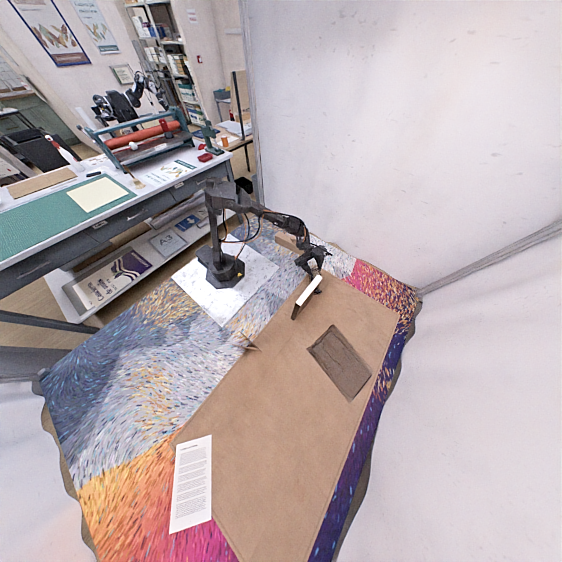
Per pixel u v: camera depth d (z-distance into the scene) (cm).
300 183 75.7
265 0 41.7
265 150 75.0
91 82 227.8
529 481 21.1
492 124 33.8
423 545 27.0
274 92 55.3
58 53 198.4
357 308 68.3
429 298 67.0
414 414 40.7
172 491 41.6
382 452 42.4
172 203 135.3
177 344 60.7
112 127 116.1
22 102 306.5
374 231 66.9
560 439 21.5
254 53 51.8
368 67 38.7
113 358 58.2
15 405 45.8
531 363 27.9
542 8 24.0
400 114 41.3
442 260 58.1
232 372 55.8
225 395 52.3
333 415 49.6
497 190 39.0
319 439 46.8
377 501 37.8
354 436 47.1
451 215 48.0
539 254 38.7
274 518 39.2
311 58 44.5
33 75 250.0
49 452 43.9
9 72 304.4
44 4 177.4
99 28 210.4
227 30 286.2
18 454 40.0
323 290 73.0
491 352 33.9
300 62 46.3
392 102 40.6
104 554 36.6
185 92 396.8
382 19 33.2
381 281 75.7
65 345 141.6
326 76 44.5
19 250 84.6
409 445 37.2
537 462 21.6
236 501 40.7
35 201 108.7
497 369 32.0
